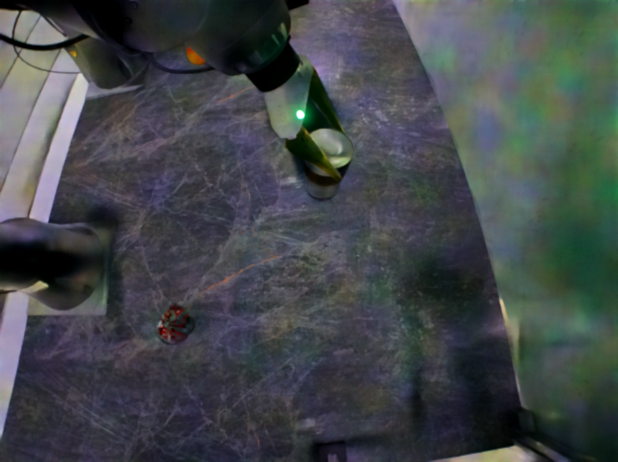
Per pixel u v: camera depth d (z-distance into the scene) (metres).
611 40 0.331
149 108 0.908
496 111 0.595
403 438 0.541
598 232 0.373
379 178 0.768
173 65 0.983
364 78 0.907
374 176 0.771
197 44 0.232
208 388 0.598
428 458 0.522
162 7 0.164
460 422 0.543
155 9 0.164
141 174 0.812
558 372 0.457
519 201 0.555
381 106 0.860
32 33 1.317
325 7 1.072
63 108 1.550
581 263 0.407
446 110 0.824
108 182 0.809
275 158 0.806
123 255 0.722
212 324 0.651
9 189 1.180
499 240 0.648
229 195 0.771
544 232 0.491
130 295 0.682
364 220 0.727
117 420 0.573
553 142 0.450
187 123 0.871
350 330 0.634
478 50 0.619
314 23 1.031
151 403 0.587
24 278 0.509
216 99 0.901
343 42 0.980
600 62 0.350
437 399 0.566
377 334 0.627
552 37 0.413
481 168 0.683
